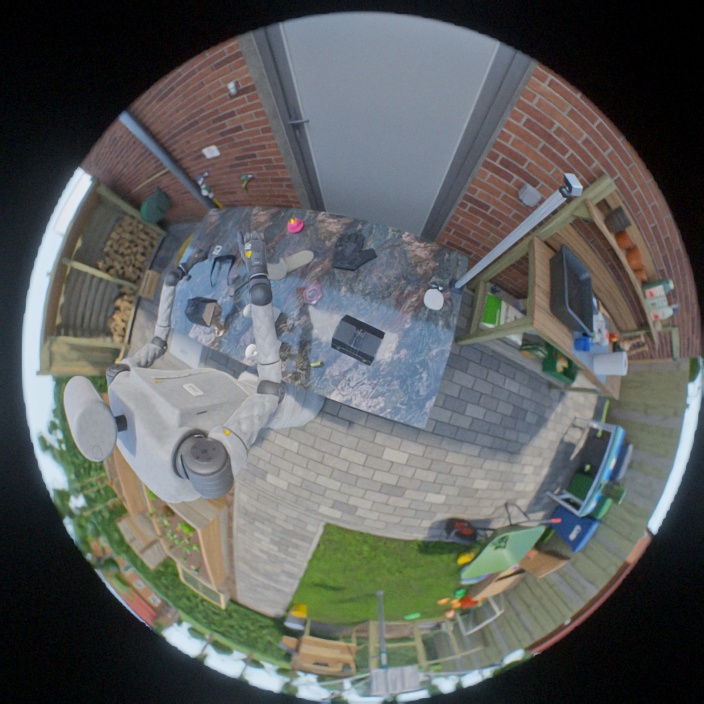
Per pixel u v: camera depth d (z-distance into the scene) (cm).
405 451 147.2
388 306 77.5
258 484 146.8
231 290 48.2
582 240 43.6
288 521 145.2
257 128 46.6
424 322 77.2
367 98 36.1
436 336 77.0
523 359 126.2
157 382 33.4
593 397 145.6
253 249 47.8
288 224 74.0
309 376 76.8
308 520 145.2
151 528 132.2
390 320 77.3
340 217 79.2
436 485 145.7
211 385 50.9
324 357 77.0
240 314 78.0
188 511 100.5
